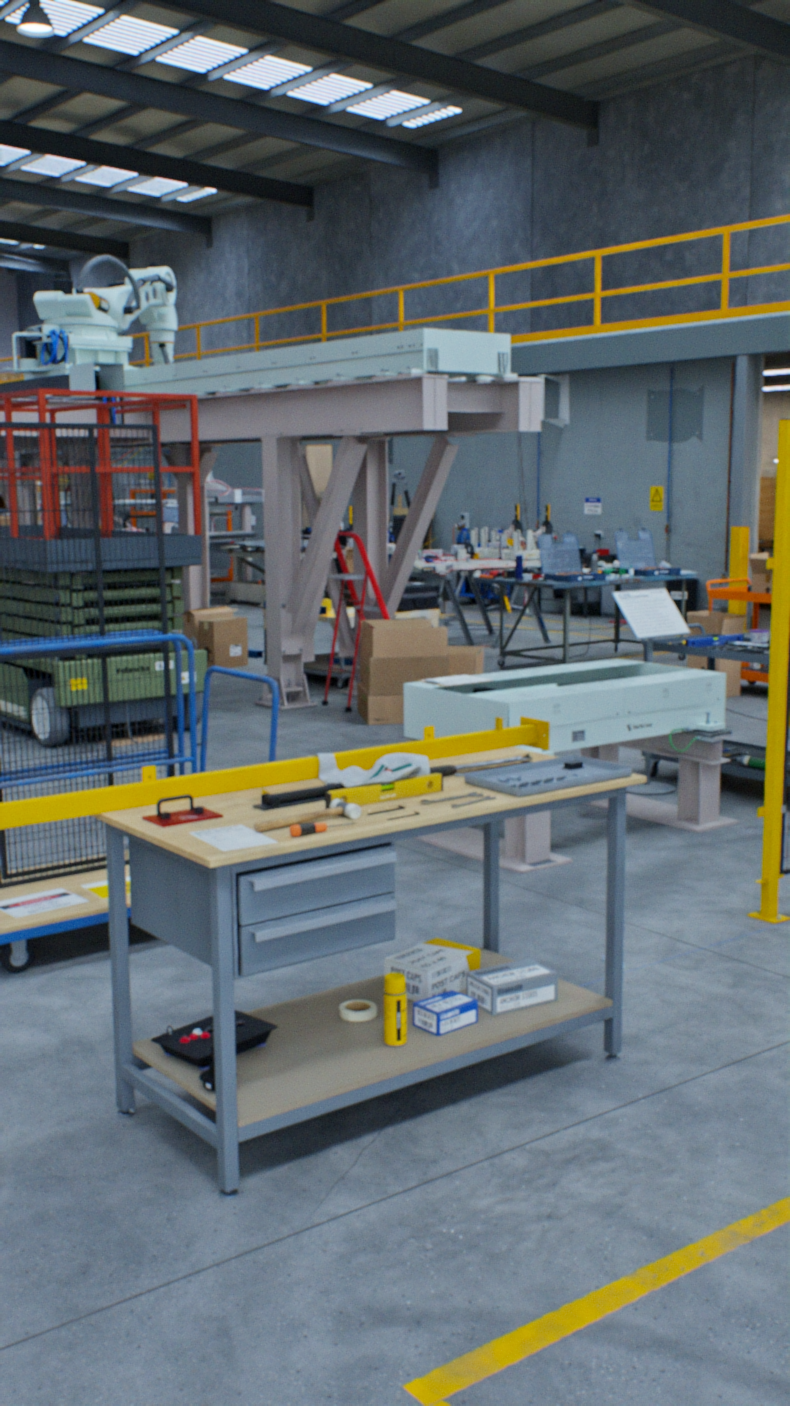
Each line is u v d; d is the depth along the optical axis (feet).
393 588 36.663
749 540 53.165
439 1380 9.275
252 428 36.456
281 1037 13.278
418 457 68.659
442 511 67.618
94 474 18.627
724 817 24.137
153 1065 12.757
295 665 36.588
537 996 14.021
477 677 23.401
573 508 60.486
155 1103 12.485
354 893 11.934
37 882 18.293
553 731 21.525
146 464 91.377
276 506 35.329
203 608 44.255
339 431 32.810
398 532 69.577
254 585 64.247
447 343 30.973
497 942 15.723
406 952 14.542
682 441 55.266
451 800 12.879
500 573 42.860
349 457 32.840
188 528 44.785
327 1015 13.810
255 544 63.562
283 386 36.241
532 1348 9.606
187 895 11.885
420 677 33.471
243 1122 11.605
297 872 11.419
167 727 19.284
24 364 46.086
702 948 17.644
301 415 34.581
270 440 35.228
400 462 69.847
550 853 21.915
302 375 34.536
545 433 61.381
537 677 24.629
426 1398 9.097
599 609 59.875
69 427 17.977
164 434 40.277
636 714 22.602
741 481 51.754
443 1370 9.378
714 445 54.024
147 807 12.687
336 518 33.893
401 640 33.392
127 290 48.634
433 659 33.336
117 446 48.859
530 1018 13.700
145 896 12.538
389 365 31.715
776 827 18.589
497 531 49.925
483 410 32.582
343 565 36.226
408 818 12.214
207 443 43.251
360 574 35.829
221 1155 11.572
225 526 84.158
